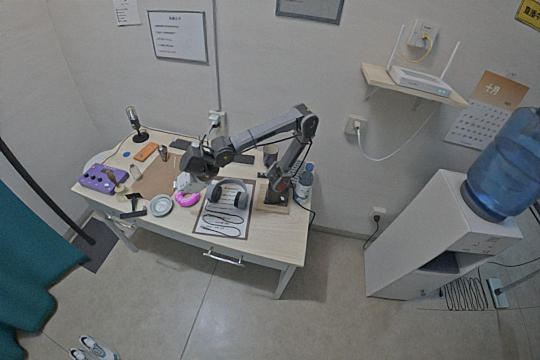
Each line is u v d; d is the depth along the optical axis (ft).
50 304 2.787
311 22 2.333
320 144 3.462
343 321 3.626
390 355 3.098
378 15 2.115
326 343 3.310
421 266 2.842
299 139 2.269
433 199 2.776
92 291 3.431
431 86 1.882
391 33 2.199
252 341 3.274
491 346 2.904
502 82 2.118
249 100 3.214
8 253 2.337
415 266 2.754
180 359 2.879
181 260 4.301
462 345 3.057
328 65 2.620
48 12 2.755
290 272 2.621
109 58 3.213
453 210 2.316
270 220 2.679
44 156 3.373
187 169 1.795
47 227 2.874
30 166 3.089
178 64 3.053
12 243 2.418
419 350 3.114
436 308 3.743
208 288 3.932
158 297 3.642
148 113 3.861
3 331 1.960
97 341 2.676
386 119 2.910
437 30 1.954
